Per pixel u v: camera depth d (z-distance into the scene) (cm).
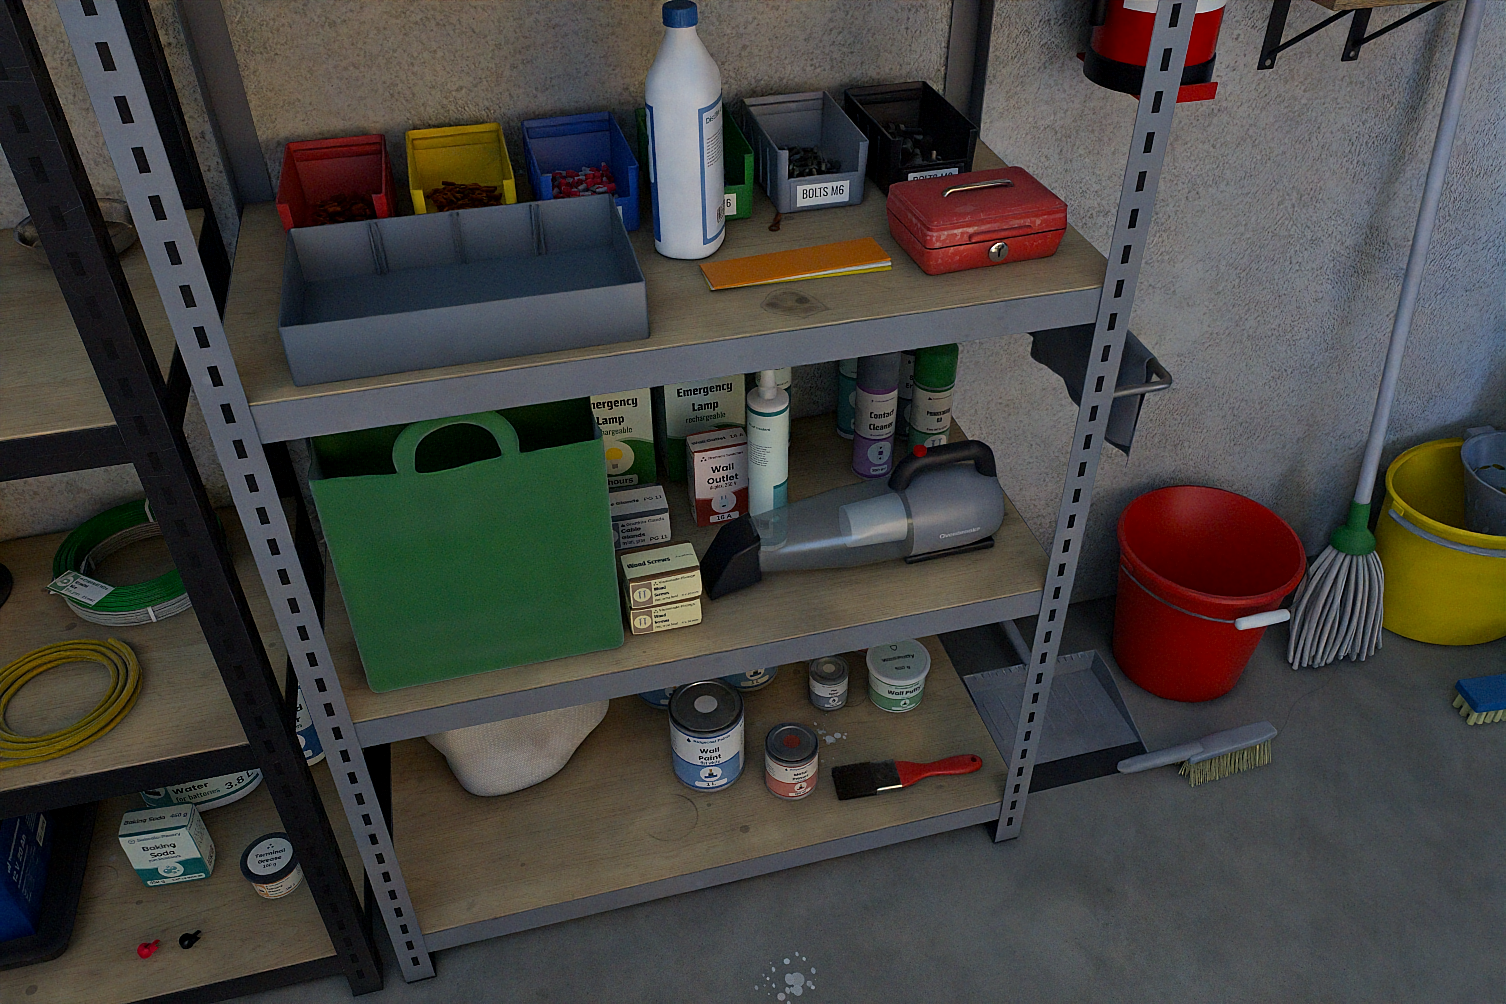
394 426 123.9
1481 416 216.3
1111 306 121.4
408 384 106.3
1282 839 178.2
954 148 139.0
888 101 144.3
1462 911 168.8
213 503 158.8
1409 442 215.5
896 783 172.1
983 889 171.6
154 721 129.4
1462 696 195.3
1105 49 140.3
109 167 130.2
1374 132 171.7
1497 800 183.7
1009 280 120.8
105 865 163.3
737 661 139.2
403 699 131.8
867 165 139.5
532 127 135.3
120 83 85.4
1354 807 182.7
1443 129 163.5
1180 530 205.8
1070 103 156.1
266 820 169.1
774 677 190.0
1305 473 213.1
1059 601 147.5
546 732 168.4
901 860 175.4
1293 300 187.3
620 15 134.5
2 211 130.0
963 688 188.5
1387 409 184.0
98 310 94.7
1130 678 202.8
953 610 143.7
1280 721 196.1
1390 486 201.8
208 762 127.2
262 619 141.7
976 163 143.9
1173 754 181.9
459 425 126.5
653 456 158.6
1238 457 206.0
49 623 141.2
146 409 100.9
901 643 185.6
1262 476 210.6
